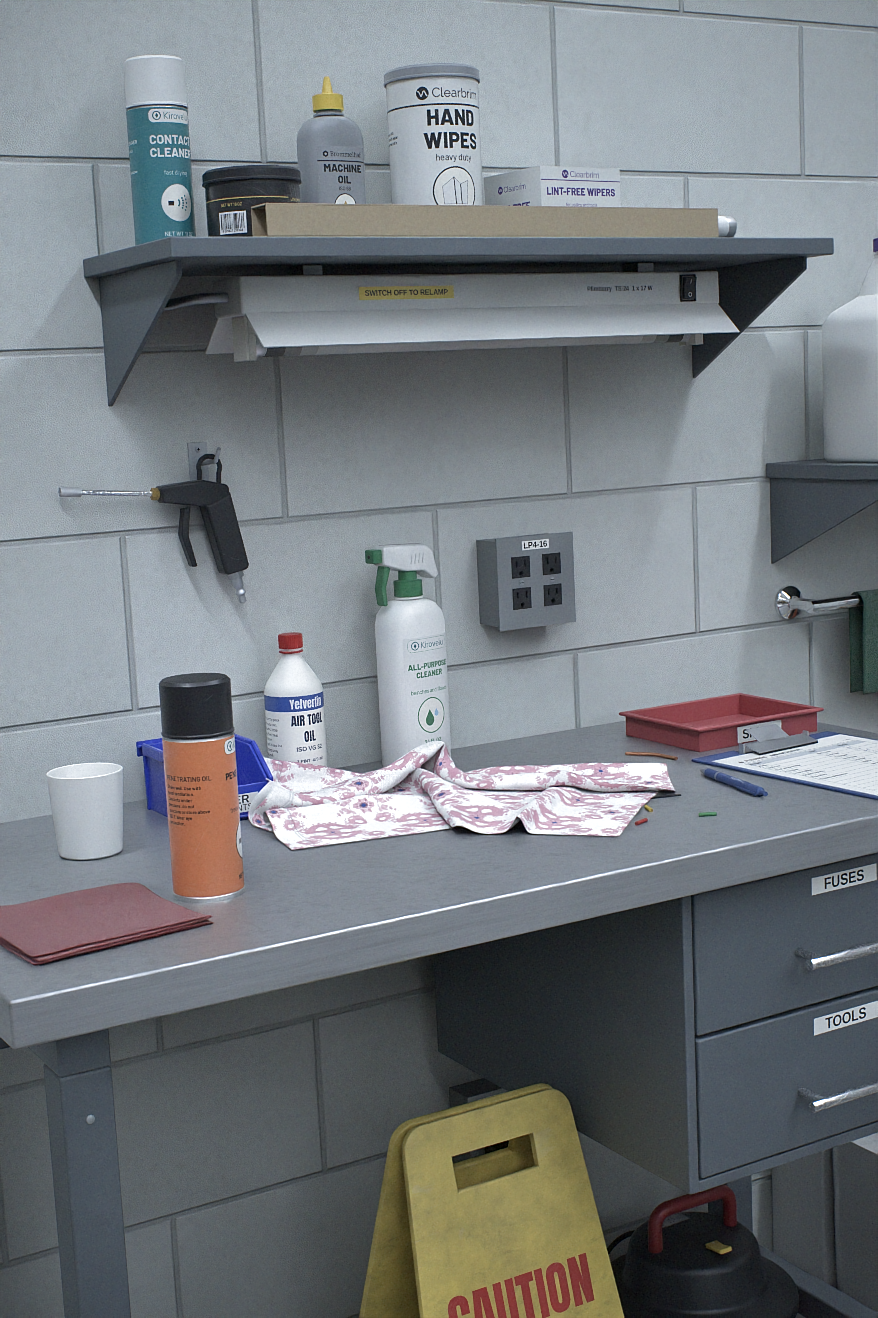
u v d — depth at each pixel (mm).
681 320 2135
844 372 2349
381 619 2104
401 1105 2275
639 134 2305
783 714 2216
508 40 2192
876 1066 1908
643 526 2374
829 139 2466
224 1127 2150
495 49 2184
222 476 2061
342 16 2077
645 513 2373
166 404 2017
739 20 2367
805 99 2438
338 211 1836
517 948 2028
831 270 2493
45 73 1909
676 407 2381
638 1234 2283
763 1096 1830
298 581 2124
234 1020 2142
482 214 1923
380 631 2105
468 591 2246
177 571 2045
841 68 2464
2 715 1958
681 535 2407
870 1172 2421
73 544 1979
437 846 1774
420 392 2181
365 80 2100
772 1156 1850
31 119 1906
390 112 2029
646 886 1673
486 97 2185
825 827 1781
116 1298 1495
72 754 2004
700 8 2333
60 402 1955
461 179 2017
